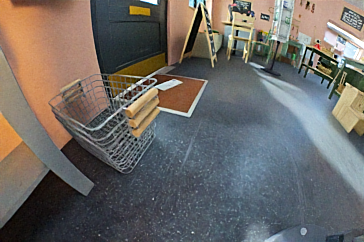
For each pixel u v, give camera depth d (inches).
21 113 4.48
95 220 10.00
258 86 44.38
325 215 7.98
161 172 16.90
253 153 19.66
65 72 15.93
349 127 22.06
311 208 9.85
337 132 23.09
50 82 13.43
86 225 9.06
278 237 7.44
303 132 23.69
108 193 13.39
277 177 15.54
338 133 22.67
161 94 34.59
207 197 14.14
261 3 100.68
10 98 3.43
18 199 3.68
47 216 7.58
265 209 11.93
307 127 25.26
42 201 8.82
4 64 2.52
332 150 17.84
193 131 23.80
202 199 13.94
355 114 19.25
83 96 20.24
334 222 6.50
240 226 10.72
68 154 17.03
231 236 9.86
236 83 44.52
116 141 11.24
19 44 6.08
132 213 11.87
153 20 37.34
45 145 6.99
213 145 21.18
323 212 8.49
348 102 23.04
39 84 11.39
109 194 13.31
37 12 6.39
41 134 6.55
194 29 55.96
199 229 10.88
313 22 80.20
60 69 14.69
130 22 28.68
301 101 38.05
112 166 16.65
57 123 16.43
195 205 13.31
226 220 11.57
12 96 3.56
